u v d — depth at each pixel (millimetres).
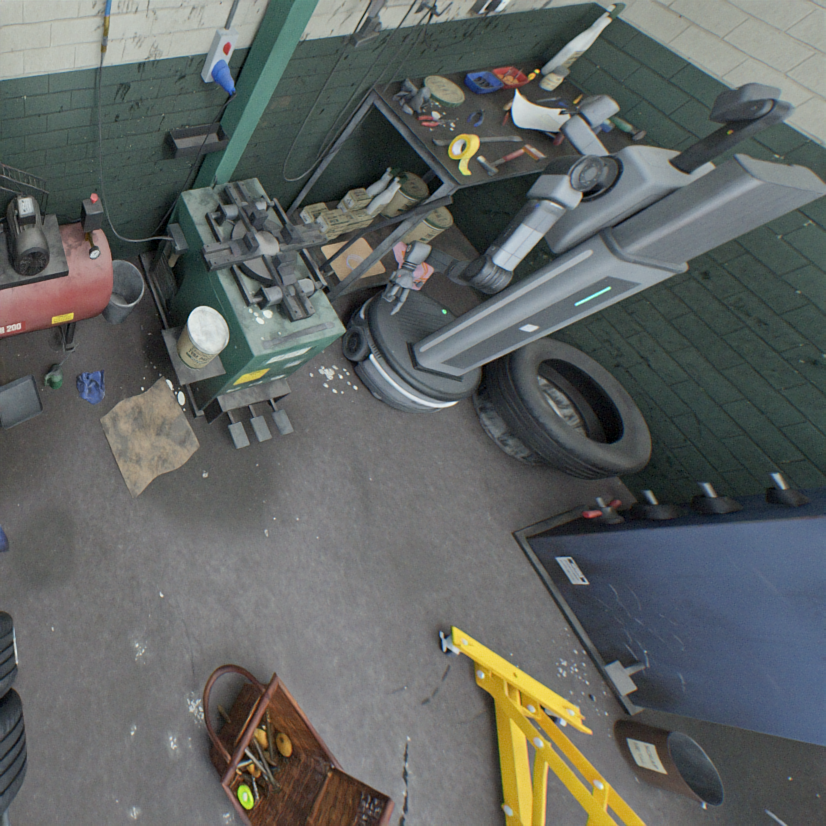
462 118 1773
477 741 1497
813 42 1387
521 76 1899
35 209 1509
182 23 1429
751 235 1545
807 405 1481
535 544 1771
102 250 1752
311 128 2022
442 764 1465
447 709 1537
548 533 1766
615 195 1269
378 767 1455
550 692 1491
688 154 1193
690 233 1163
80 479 1884
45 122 1600
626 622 1530
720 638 1324
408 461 1973
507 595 1720
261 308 1577
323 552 1774
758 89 1092
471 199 2409
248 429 2021
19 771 1032
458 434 2044
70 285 1727
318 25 1576
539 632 1662
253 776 1404
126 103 1628
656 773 1413
